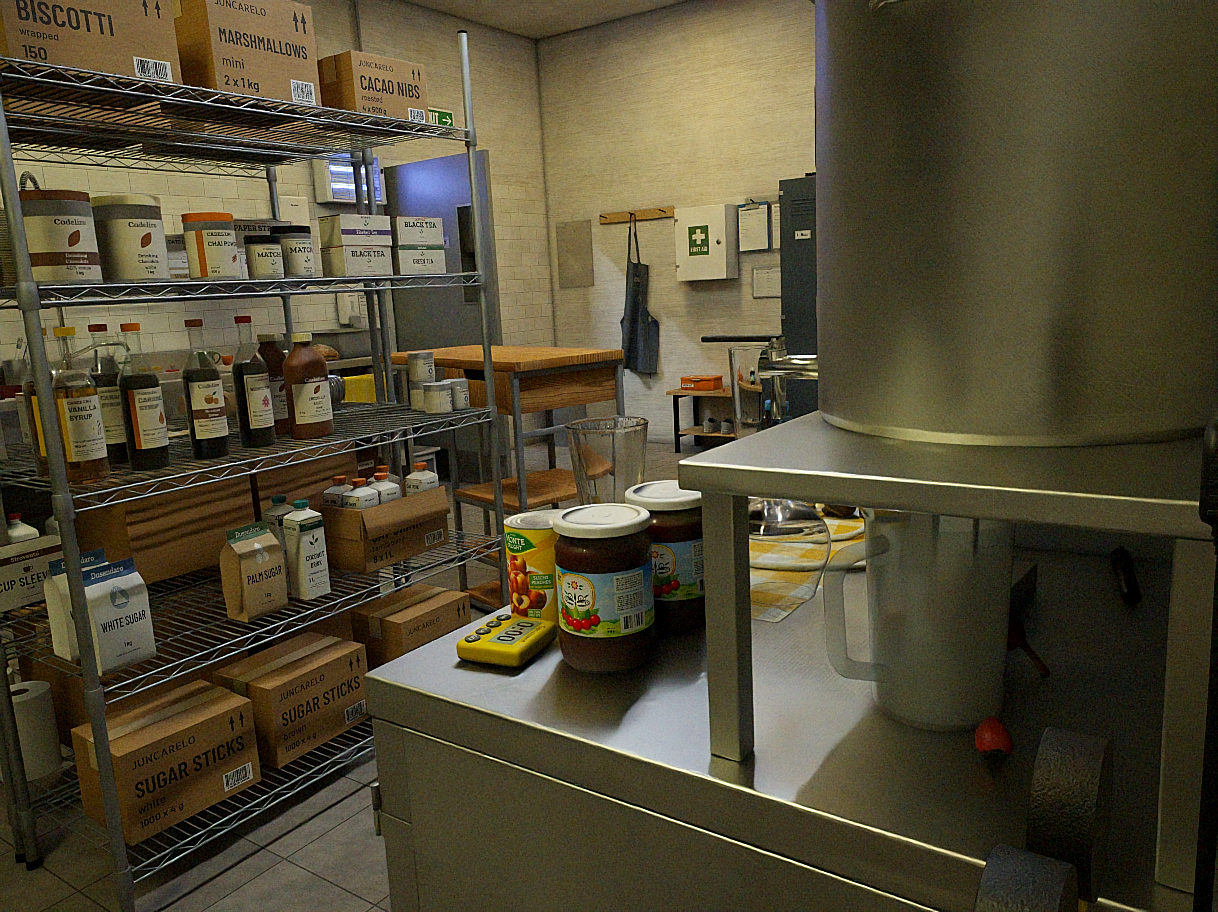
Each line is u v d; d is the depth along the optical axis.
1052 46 0.537
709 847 0.616
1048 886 0.251
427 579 3.975
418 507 2.497
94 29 1.725
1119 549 0.976
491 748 0.725
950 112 0.569
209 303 4.967
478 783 0.742
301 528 2.151
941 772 0.599
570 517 0.787
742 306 6.427
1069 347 0.564
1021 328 0.570
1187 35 0.530
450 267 5.658
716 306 6.545
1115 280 0.553
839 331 0.673
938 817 0.551
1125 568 0.923
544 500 3.276
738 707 0.617
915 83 0.582
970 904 0.516
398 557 2.459
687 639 0.842
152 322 4.719
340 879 1.961
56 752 2.226
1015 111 0.550
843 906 0.564
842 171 0.647
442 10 6.172
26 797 2.041
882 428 0.642
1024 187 0.555
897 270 0.611
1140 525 0.451
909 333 0.612
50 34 1.668
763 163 6.152
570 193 7.101
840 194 0.653
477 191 2.490
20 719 2.150
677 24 6.333
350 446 2.890
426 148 6.180
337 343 4.958
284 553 2.233
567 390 3.290
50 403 1.638
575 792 0.680
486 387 2.587
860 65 0.616
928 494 0.508
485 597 3.506
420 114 2.405
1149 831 0.528
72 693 2.260
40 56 1.658
